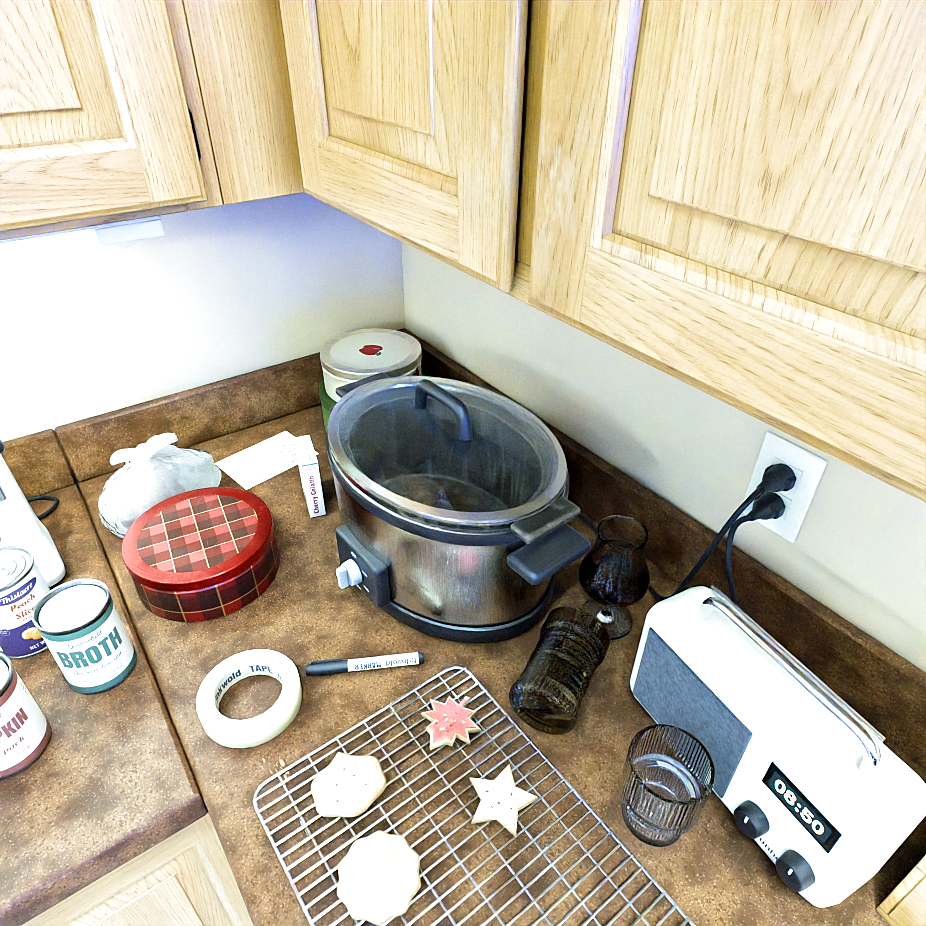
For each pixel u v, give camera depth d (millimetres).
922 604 641
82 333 971
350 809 617
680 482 848
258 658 756
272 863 602
